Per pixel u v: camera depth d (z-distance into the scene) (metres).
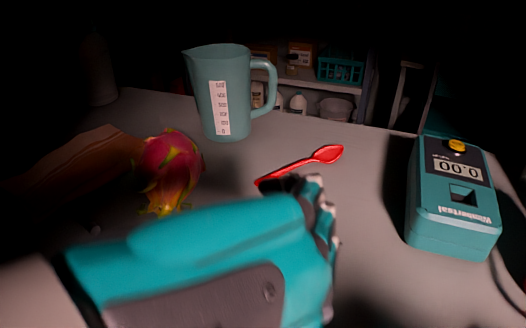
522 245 0.302
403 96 2.018
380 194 0.382
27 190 0.368
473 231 0.264
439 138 0.387
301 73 1.900
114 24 2.528
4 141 1.985
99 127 0.499
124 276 0.052
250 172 0.419
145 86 2.381
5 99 1.947
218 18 2.200
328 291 0.087
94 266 0.050
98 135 0.487
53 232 0.320
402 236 0.326
